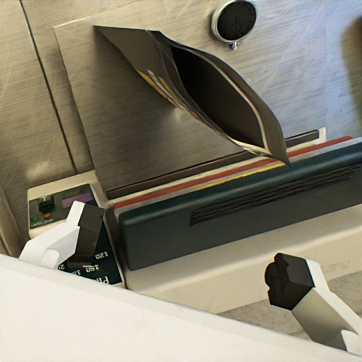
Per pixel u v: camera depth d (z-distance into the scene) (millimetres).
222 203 360
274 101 483
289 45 455
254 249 467
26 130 522
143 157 492
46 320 107
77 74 438
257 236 487
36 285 116
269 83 472
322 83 481
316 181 371
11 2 455
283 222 457
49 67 491
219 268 456
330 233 458
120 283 479
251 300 477
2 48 475
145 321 110
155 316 112
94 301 114
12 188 555
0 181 548
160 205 361
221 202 361
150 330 108
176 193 439
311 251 456
